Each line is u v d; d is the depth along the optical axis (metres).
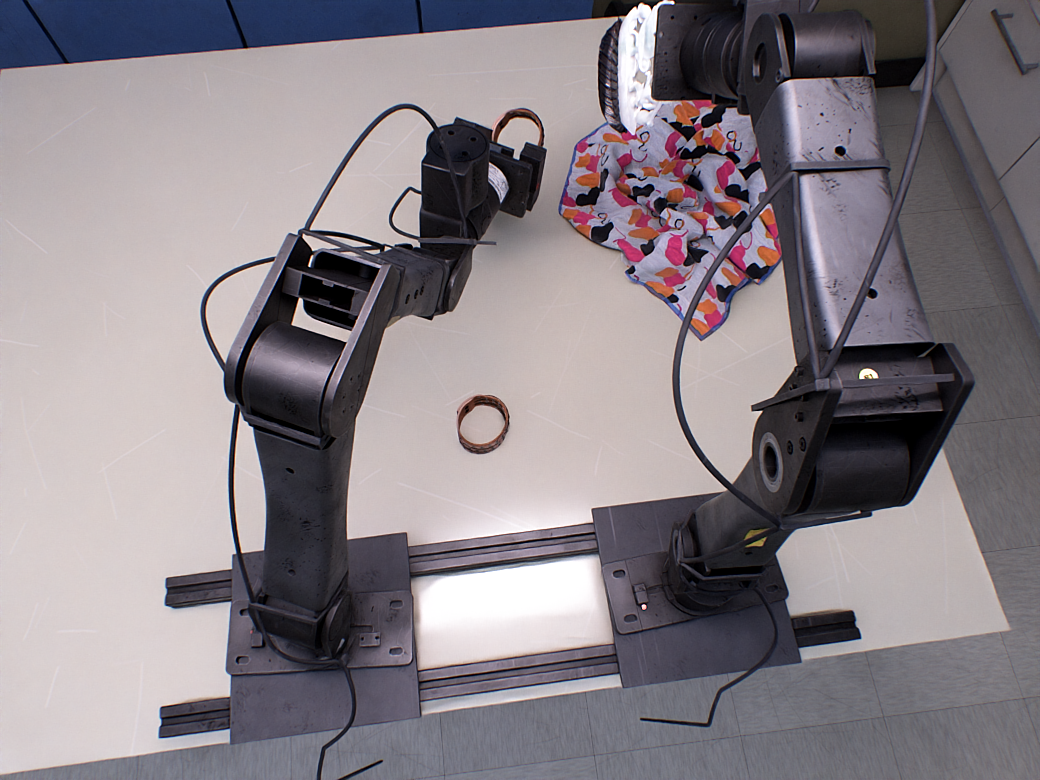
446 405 0.919
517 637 0.815
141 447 0.893
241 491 0.874
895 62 2.127
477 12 1.281
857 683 1.573
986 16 1.880
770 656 0.749
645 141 1.064
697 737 1.528
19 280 0.979
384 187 1.045
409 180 1.050
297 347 0.490
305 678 0.762
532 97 1.112
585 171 1.054
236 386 0.496
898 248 0.417
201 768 1.494
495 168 0.798
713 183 0.981
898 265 0.413
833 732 1.535
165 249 1.000
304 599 0.628
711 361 0.947
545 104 1.107
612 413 0.918
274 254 1.000
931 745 1.528
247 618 0.774
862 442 0.432
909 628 0.824
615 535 0.823
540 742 1.521
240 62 1.130
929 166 2.103
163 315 0.962
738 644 0.780
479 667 0.774
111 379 0.926
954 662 1.591
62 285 0.977
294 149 1.068
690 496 0.841
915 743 1.530
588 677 0.773
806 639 0.789
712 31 0.560
